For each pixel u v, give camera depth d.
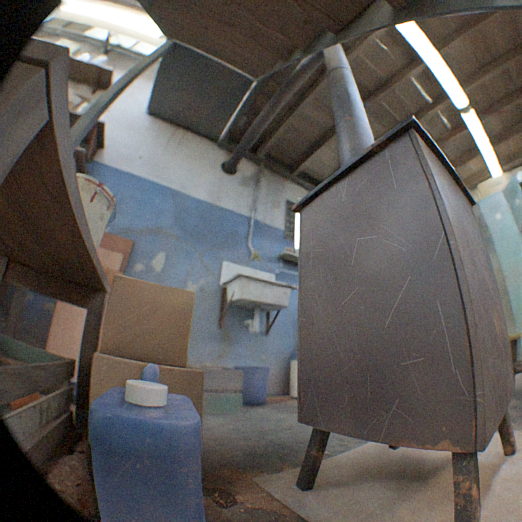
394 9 0.303
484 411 0.186
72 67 1.086
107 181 1.343
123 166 1.457
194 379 0.428
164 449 0.153
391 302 0.339
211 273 1.694
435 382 0.247
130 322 0.410
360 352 0.355
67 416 0.316
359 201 0.459
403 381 0.281
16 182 0.142
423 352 0.274
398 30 1.236
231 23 0.689
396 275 0.346
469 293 0.251
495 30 1.013
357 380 0.340
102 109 0.770
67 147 0.144
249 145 1.844
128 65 1.665
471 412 0.197
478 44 1.177
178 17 0.725
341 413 0.340
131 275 1.303
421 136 0.410
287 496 0.306
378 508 0.249
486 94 1.579
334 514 0.244
